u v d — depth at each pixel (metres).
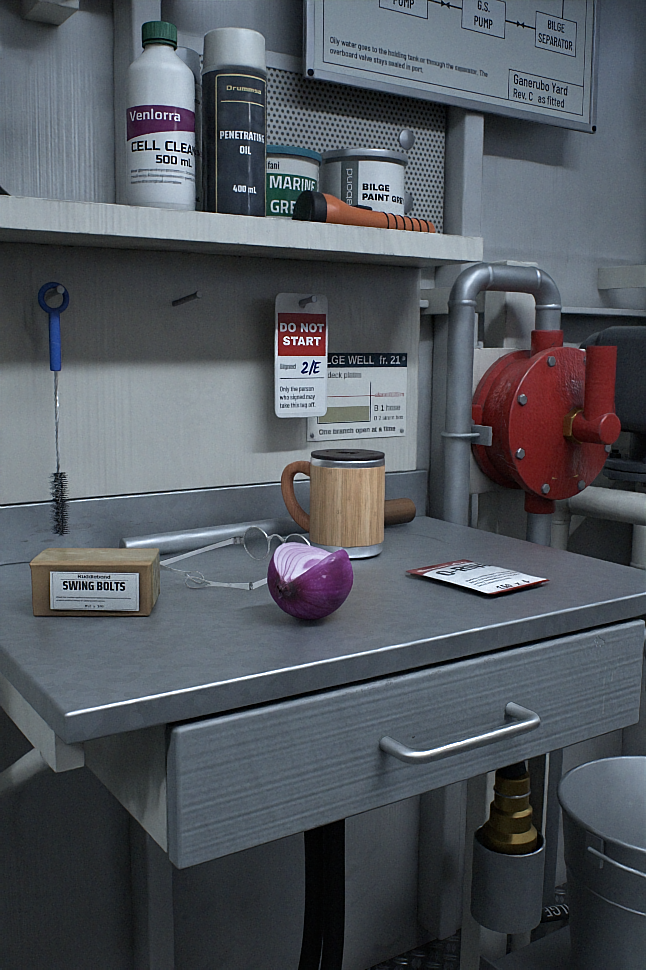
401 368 1.201
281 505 1.126
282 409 1.072
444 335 1.550
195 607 0.811
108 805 1.361
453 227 1.512
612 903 1.079
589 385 1.204
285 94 1.336
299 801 0.681
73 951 1.359
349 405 1.165
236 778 0.649
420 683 0.730
